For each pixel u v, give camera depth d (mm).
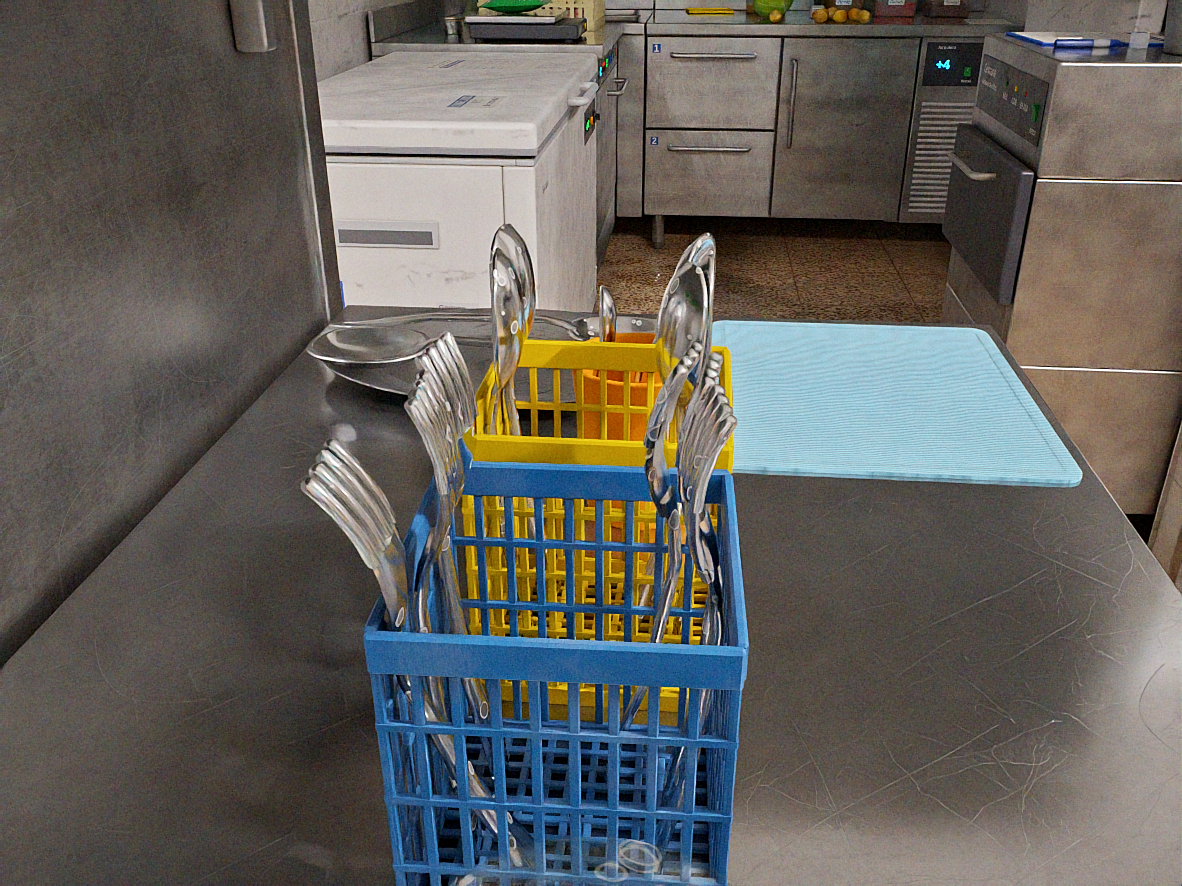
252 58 772
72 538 570
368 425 740
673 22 3825
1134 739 454
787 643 515
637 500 397
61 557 561
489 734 314
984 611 539
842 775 435
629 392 519
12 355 513
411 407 299
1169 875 389
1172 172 1840
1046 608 541
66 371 558
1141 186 1855
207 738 455
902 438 714
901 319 3505
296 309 878
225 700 477
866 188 4008
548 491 397
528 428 735
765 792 426
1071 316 1972
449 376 342
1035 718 466
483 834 402
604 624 452
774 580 564
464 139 2019
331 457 290
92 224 576
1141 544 597
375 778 434
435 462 308
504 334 420
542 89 2404
